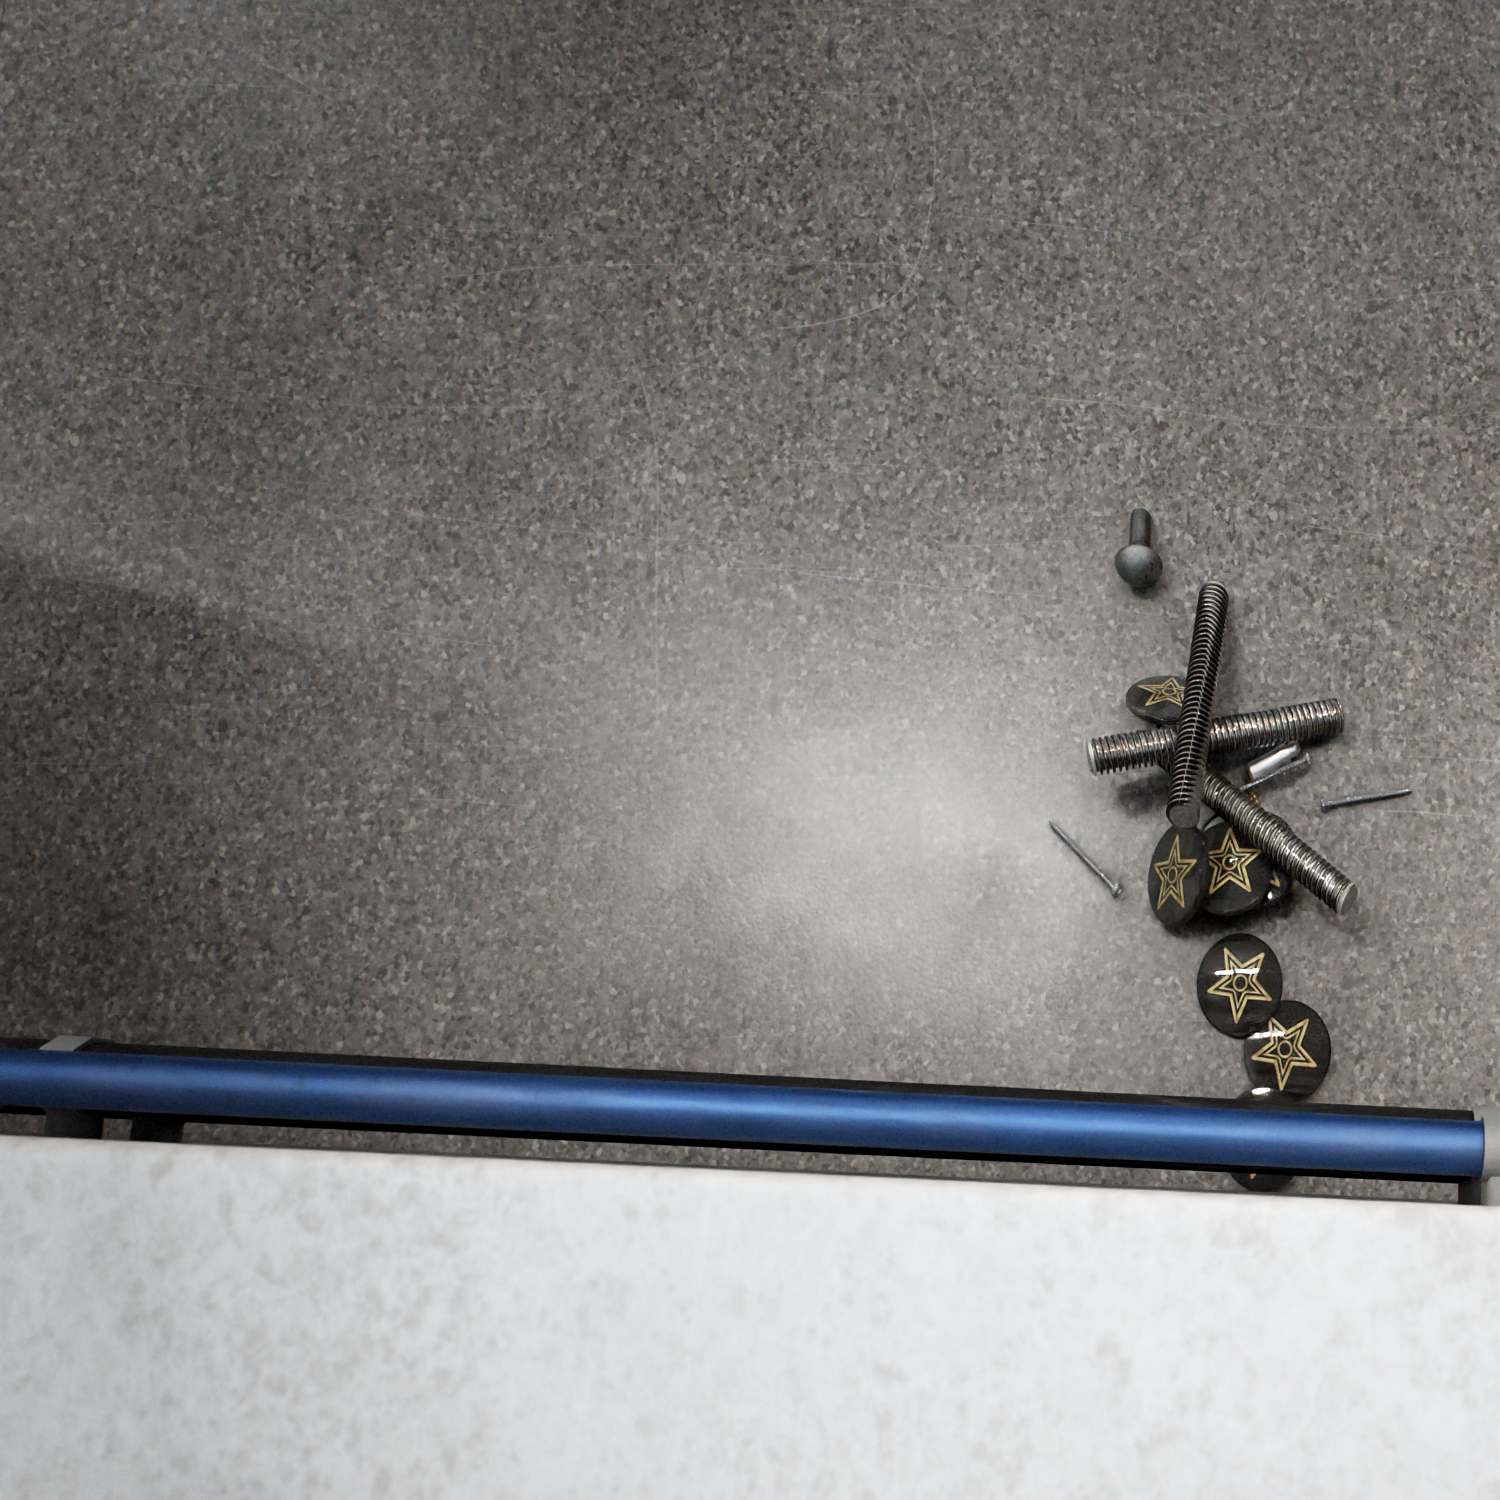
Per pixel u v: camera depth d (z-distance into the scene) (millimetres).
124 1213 353
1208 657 833
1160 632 877
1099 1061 846
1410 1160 603
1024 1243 360
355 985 835
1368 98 923
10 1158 354
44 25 896
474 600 864
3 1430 346
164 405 871
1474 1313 362
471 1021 835
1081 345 897
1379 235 913
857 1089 645
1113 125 915
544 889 845
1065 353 896
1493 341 907
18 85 891
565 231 893
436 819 848
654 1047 837
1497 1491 357
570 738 856
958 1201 361
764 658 866
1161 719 827
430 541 867
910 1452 353
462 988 837
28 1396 347
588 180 898
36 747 844
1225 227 910
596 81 906
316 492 868
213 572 860
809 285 895
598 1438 351
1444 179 919
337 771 849
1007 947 852
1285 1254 362
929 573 876
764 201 900
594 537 871
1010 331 896
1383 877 865
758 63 911
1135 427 892
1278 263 908
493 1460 350
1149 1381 357
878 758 862
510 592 865
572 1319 354
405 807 848
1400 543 890
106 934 833
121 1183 354
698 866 850
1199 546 885
